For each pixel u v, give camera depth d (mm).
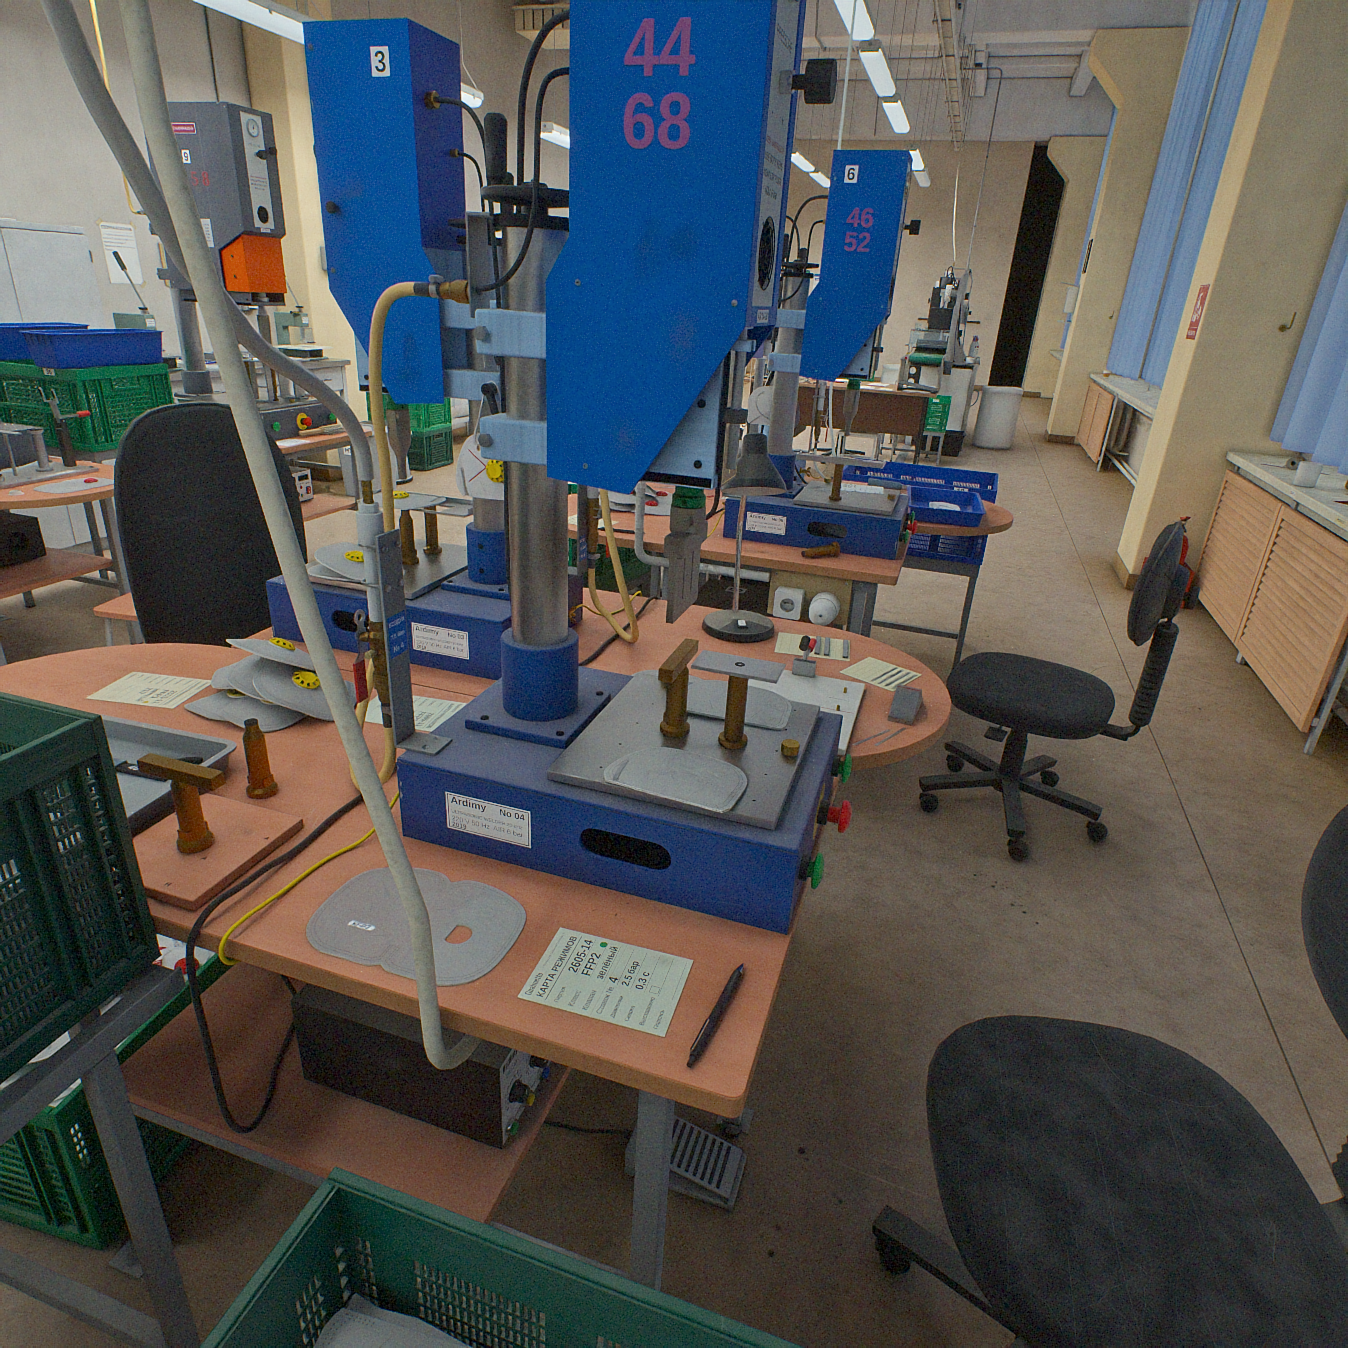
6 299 3736
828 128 14637
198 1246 1306
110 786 820
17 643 3297
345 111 1289
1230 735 3113
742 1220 1387
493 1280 587
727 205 764
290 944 872
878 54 5840
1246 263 4024
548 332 859
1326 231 3890
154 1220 938
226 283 3517
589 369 860
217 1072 957
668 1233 1361
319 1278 604
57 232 3971
